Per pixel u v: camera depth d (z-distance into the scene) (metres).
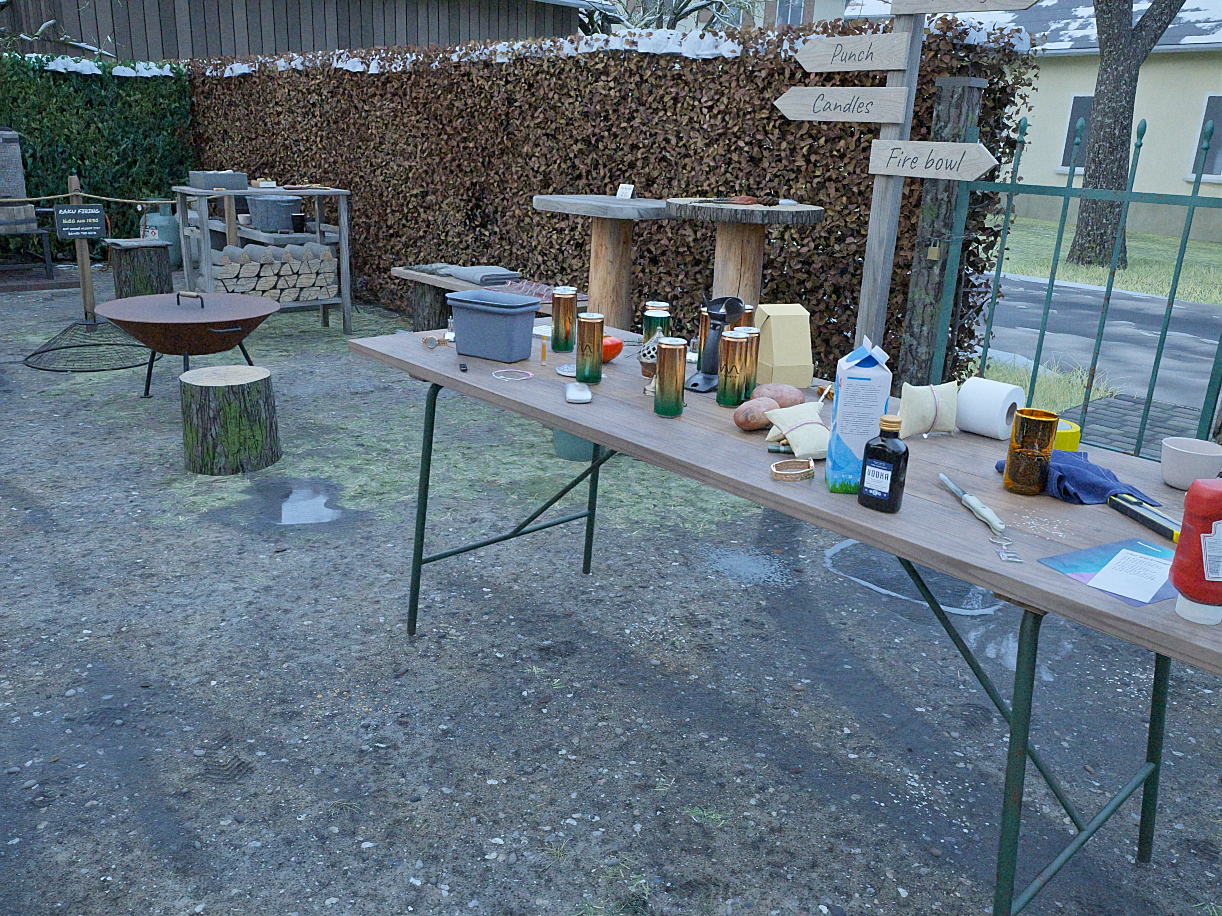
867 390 1.457
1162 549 1.353
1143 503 1.484
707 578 2.984
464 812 1.913
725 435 1.788
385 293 7.746
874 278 3.720
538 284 5.323
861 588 2.966
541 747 2.126
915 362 3.903
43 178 8.054
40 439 3.951
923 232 3.775
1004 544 1.338
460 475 3.768
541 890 1.725
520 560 3.047
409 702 2.269
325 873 1.740
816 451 1.640
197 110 8.835
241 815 1.865
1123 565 1.292
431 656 2.470
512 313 2.195
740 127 4.406
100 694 2.243
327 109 7.089
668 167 4.869
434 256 6.418
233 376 3.700
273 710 2.213
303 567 2.929
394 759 2.062
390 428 4.299
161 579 2.811
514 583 2.890
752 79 4.413
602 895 1.720
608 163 5.116
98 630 2.519
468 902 1.691
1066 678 2.509
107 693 2.248
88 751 2.041
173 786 1.947
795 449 1.645
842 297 4.180
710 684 2.403
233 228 6.323
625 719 2.243
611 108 5.012
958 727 2.273
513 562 3.031
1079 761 2.167
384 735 2.142
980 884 1.788
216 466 3.632
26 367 5.035
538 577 2.937
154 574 2.839
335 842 1.817
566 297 2.346
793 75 4.236
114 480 3.549
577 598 2.816
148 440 4.000
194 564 2.915
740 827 1.907
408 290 7.249
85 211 5.706
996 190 3.558
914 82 3.521
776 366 2.113
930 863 1.835
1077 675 2.526
